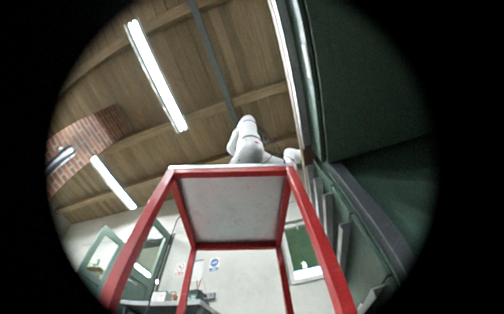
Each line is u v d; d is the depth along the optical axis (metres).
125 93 2.590
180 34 2.196
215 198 0.646
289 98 2.708
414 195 0.410
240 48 2.321
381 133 0.519
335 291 0.251
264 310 1.595
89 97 2.577
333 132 0.517
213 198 0.646
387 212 0.407
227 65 2.441
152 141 3.058
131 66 2.381
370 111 0.481
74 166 1.763
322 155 0.574
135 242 0.333
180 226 3.005
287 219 2.435
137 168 3.364
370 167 0.553
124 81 2.490
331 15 0.354
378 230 0.345
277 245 0.774
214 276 2.065
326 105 0.473
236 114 2.625
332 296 0.256
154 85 2.155
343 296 0.242
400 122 0.498
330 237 0.690
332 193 0.557
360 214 0.423
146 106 2.719
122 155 3.195
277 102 2.740
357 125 0.505
